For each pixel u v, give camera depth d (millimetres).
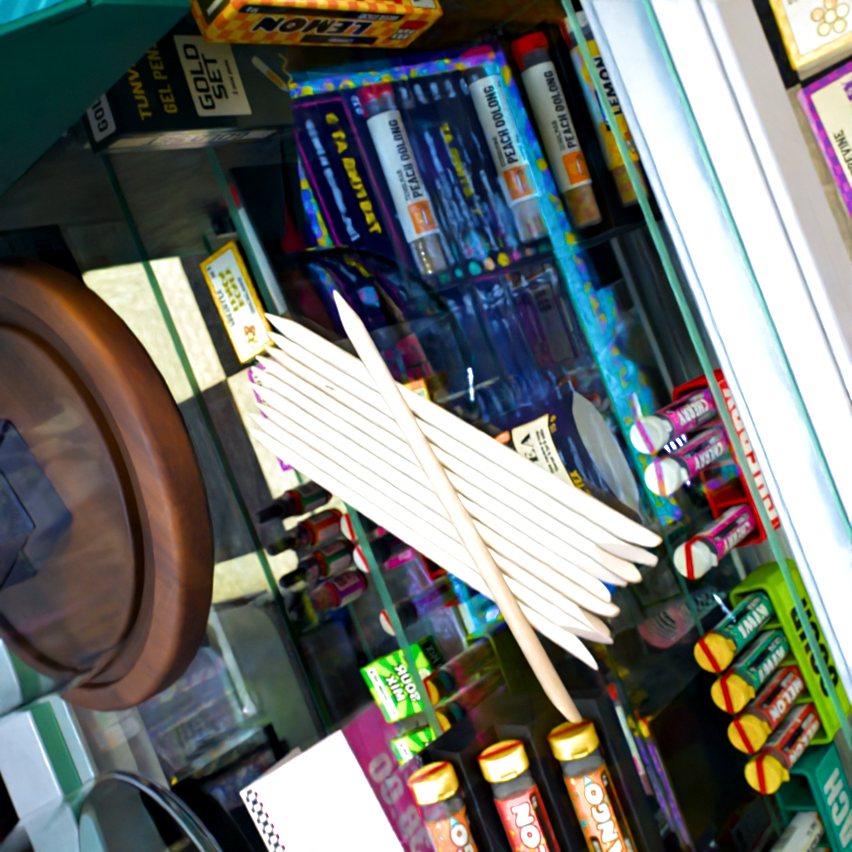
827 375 181
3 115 273
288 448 271
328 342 253
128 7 242
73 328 294
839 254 187
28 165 314
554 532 223
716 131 182
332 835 283
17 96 266
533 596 232
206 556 300
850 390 179
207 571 302
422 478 243
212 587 307
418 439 234
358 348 237
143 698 325
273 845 277
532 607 232
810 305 180
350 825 285
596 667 225
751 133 178
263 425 274
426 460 234
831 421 182
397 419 236
